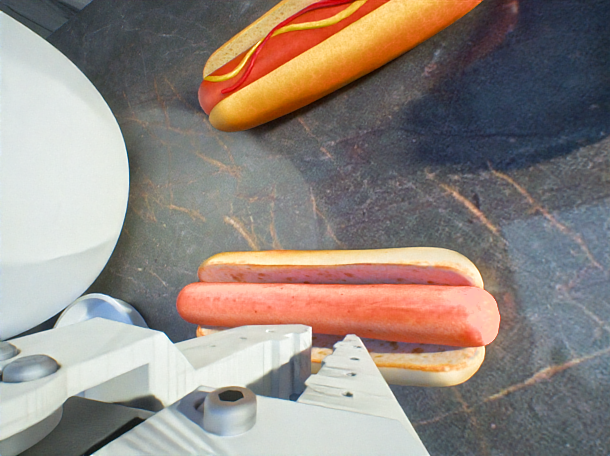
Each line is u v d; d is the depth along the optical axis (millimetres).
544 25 153
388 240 173
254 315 159
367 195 181
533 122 150
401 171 174
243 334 103
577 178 141
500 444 142
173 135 255
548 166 146
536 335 140
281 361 100
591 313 133
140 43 287
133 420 54
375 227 177
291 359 108
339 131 193
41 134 185
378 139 182
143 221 259
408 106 176
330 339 160
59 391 50
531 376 140
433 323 122
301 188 200
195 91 250
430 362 127
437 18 154
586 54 144
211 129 238
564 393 134
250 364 93
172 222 245
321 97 191
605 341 131
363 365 85
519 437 139
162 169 256
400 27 156
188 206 239
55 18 344
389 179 176
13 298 194
